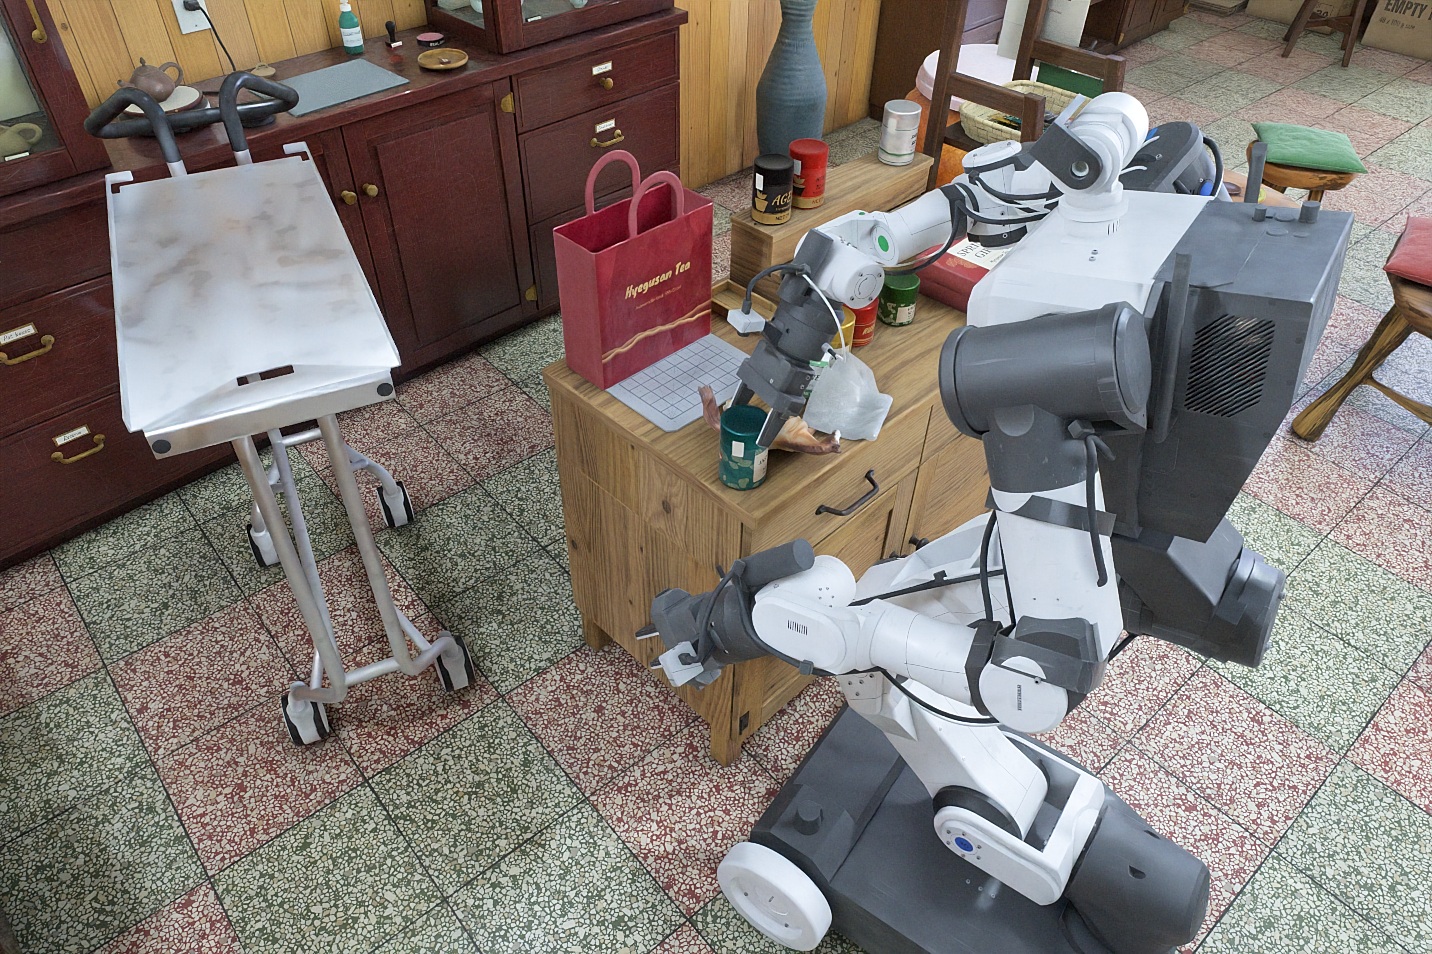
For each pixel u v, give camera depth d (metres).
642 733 1.933
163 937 1.621
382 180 2.358
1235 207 0.932
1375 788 1.866
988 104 1.884
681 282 1.578
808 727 1.949
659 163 2.987
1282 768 1.896
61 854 1.725
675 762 1.886
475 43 2.503
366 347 1.333
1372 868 1.745
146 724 1.927
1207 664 2.082
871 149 4.033
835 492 1.543
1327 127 4.304
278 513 1.410
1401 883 1.725
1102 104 0.891
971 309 0.956
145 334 1.348
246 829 1.767
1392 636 2.147
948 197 1.291
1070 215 0.918
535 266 2.836
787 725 1.952
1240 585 1.036
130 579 2.210
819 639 0.975
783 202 1.687
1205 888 1.372
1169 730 1.957
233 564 2.250
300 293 1.434
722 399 1.560
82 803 1.798
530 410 2.696
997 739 1.503
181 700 1.971
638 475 1.569
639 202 1.563
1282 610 2.198
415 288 2.575
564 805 1.814
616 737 1.925
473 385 2.778
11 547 2.145
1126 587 1.093
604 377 1.559
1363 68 4.888
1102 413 0.763
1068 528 0.805
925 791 1.661
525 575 2.240
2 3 1.689
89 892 1.675
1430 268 2.321
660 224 1.623
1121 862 1.384
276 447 2.142
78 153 1.885
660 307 1.572
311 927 1.639
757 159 1.670
